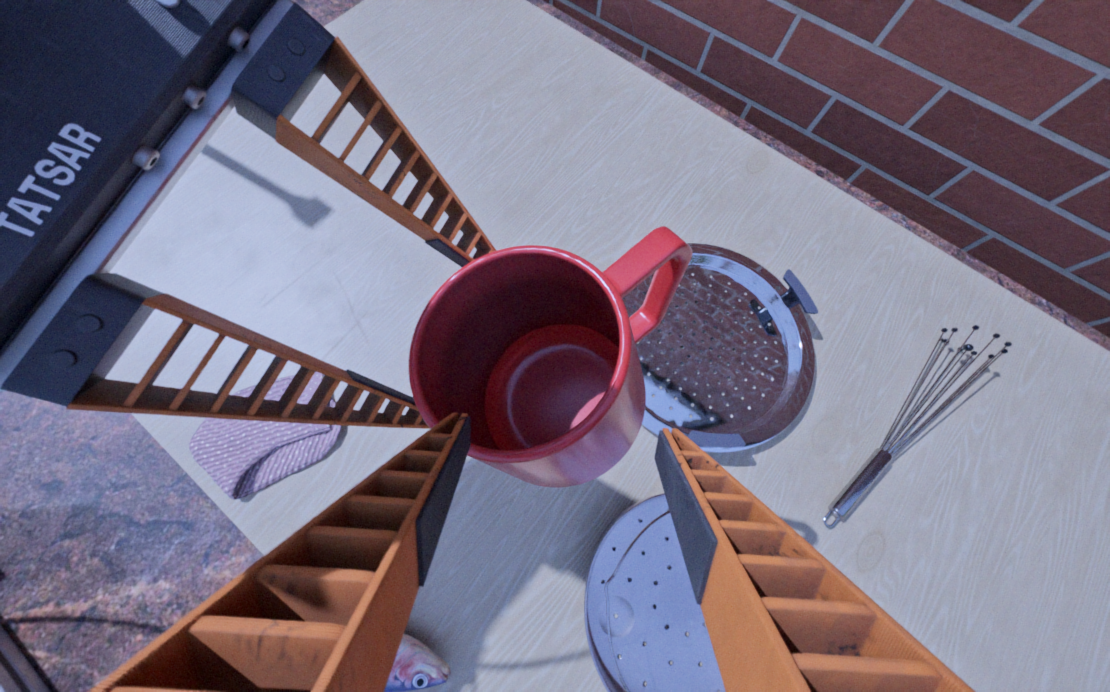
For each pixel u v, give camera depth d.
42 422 0.469
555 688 0.406
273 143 0.607
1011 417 0.515
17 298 0.095
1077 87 0.484
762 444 0.492
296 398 0.137
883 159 0.671
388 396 0.157
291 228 0.562
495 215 0.581
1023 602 0.447
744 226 0.592
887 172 0.683
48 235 0.095
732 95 0.741
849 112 0.649
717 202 0.603
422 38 0.688
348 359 0.506
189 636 0.054
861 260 0.581
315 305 0.527
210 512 0.446
